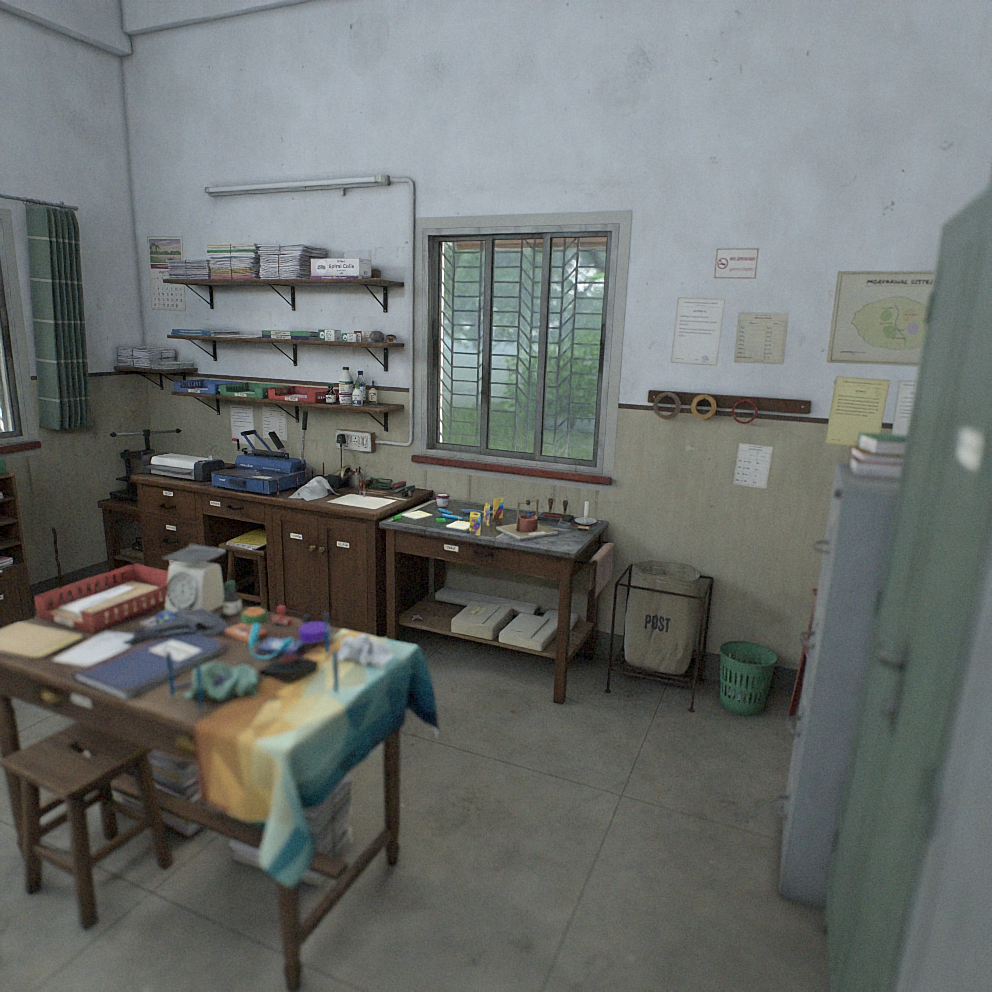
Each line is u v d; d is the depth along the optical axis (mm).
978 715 885
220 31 3912
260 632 2161
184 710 1746
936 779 1044
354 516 3503
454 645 3864
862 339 2974
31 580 4130
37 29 3761
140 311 4584
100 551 4533
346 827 2364
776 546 3295
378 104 3627
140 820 2218
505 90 3353
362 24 3570
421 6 3429
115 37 4073
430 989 1851
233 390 4236
